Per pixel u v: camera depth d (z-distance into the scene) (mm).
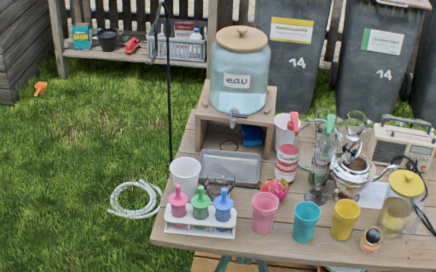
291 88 3041
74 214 2422
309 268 1850
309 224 1296
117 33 3242
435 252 1326
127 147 2826
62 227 2346
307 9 2682
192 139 1708
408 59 2779
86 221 2390
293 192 1521
